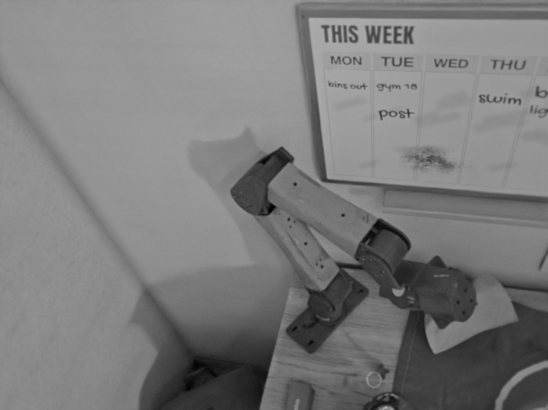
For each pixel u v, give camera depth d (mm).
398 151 878
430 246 1091
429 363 1032
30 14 837
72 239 1220
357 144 886
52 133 1072
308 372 1057
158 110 947
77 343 1275
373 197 1007
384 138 861
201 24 779
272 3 725
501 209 898
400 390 1009
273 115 894
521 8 643
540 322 1044
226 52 810
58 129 1057
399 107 804
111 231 1346
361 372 1043
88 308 1305
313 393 1021
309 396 998
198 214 1191
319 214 803
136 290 1525
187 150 1019
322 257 980
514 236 1006
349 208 808
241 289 1443
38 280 1122
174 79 879
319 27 724
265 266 1312
